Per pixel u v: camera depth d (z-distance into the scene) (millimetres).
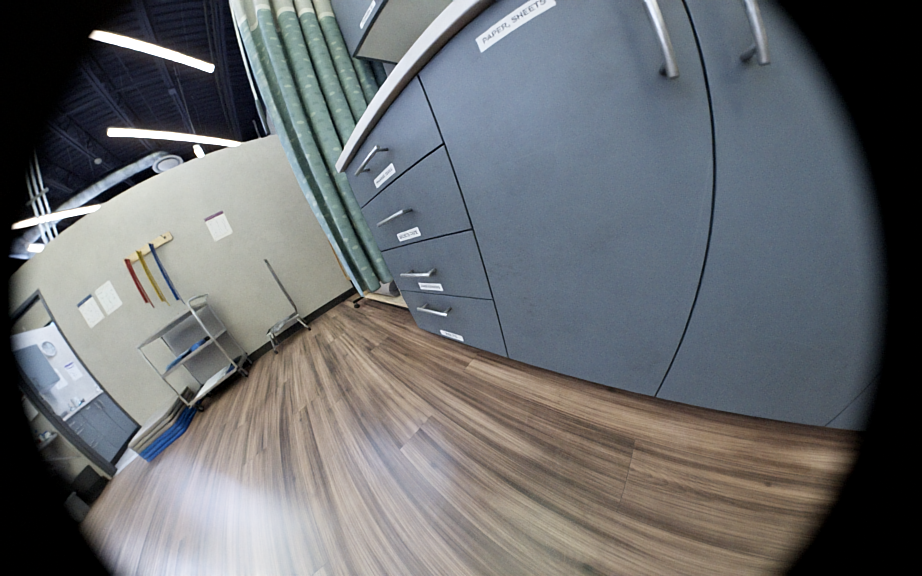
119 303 631
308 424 697
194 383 1187
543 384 557
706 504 123
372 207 625
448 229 456
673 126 117
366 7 338
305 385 982
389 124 378
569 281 325
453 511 328
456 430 525
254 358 1687
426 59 235
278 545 254
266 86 431
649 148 149
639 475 244
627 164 177
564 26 116
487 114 251
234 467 510
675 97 98
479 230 399
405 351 982
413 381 772
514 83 199
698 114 91
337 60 571
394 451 513
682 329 213
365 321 1534
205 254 1279
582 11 93
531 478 344
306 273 2088
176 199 973
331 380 953
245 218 1531
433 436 528
